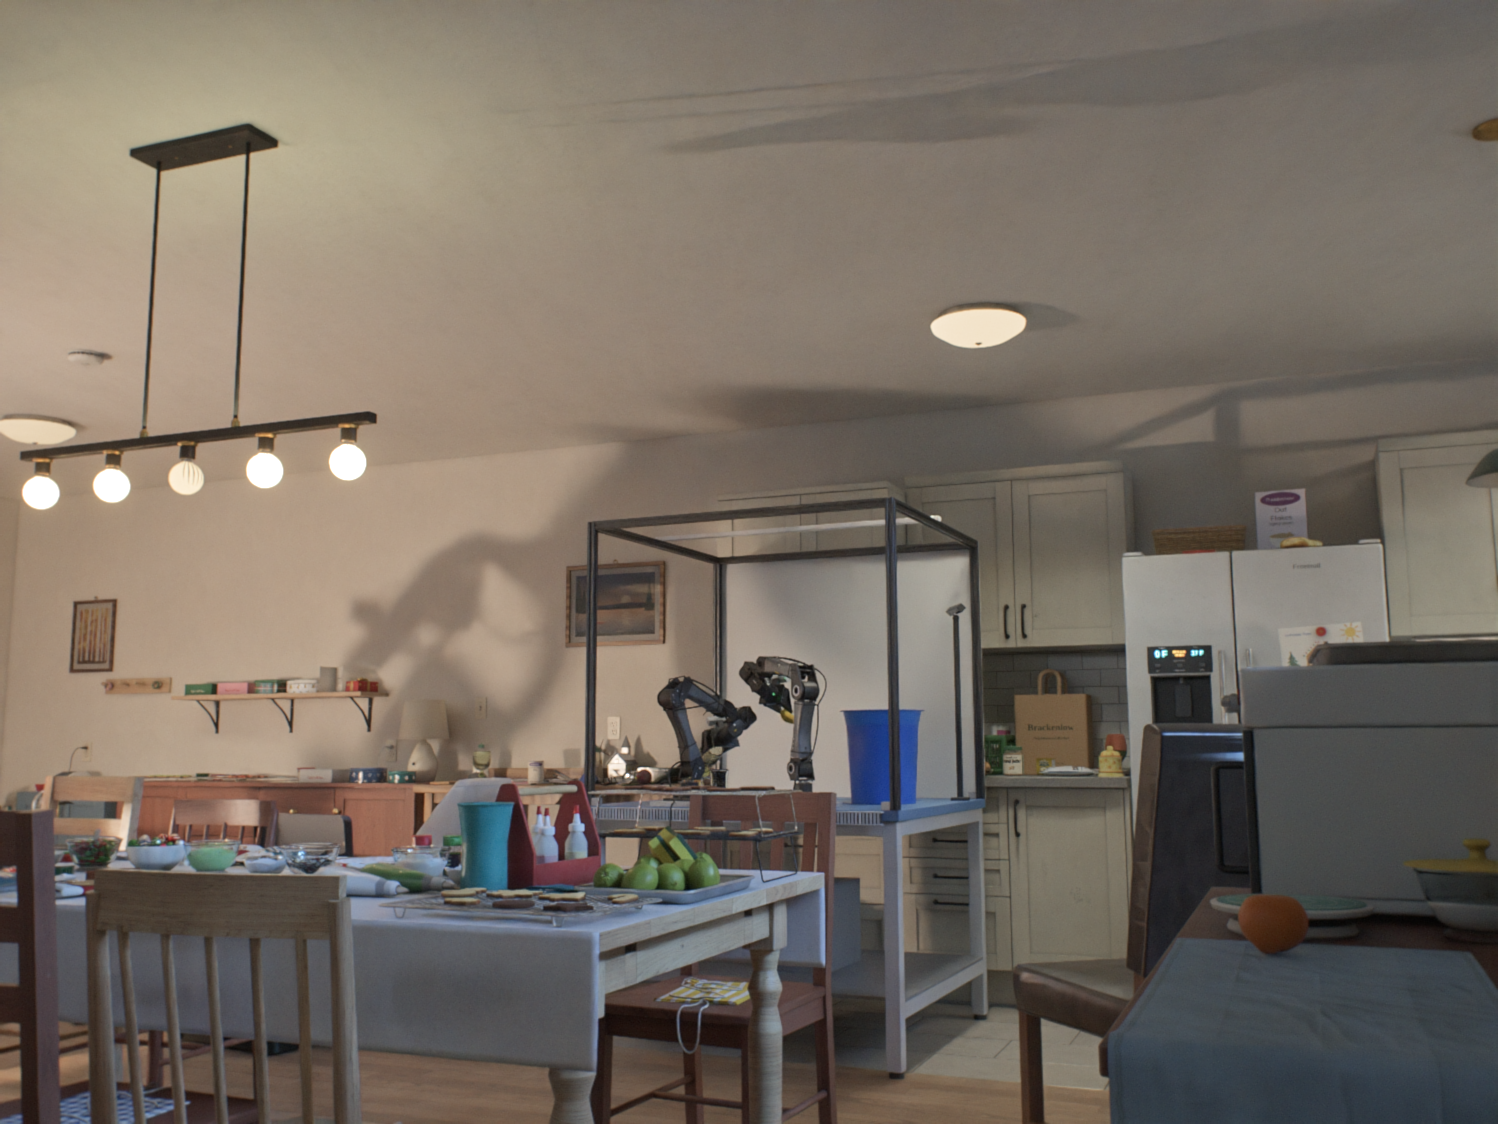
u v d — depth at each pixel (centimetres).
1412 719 149.9
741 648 586.8
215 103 335.3
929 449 643.3
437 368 569.3
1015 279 463.3
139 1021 234.5
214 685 766.5
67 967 242.1
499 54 311.9
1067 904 536.7
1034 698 586.2
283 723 766.7
